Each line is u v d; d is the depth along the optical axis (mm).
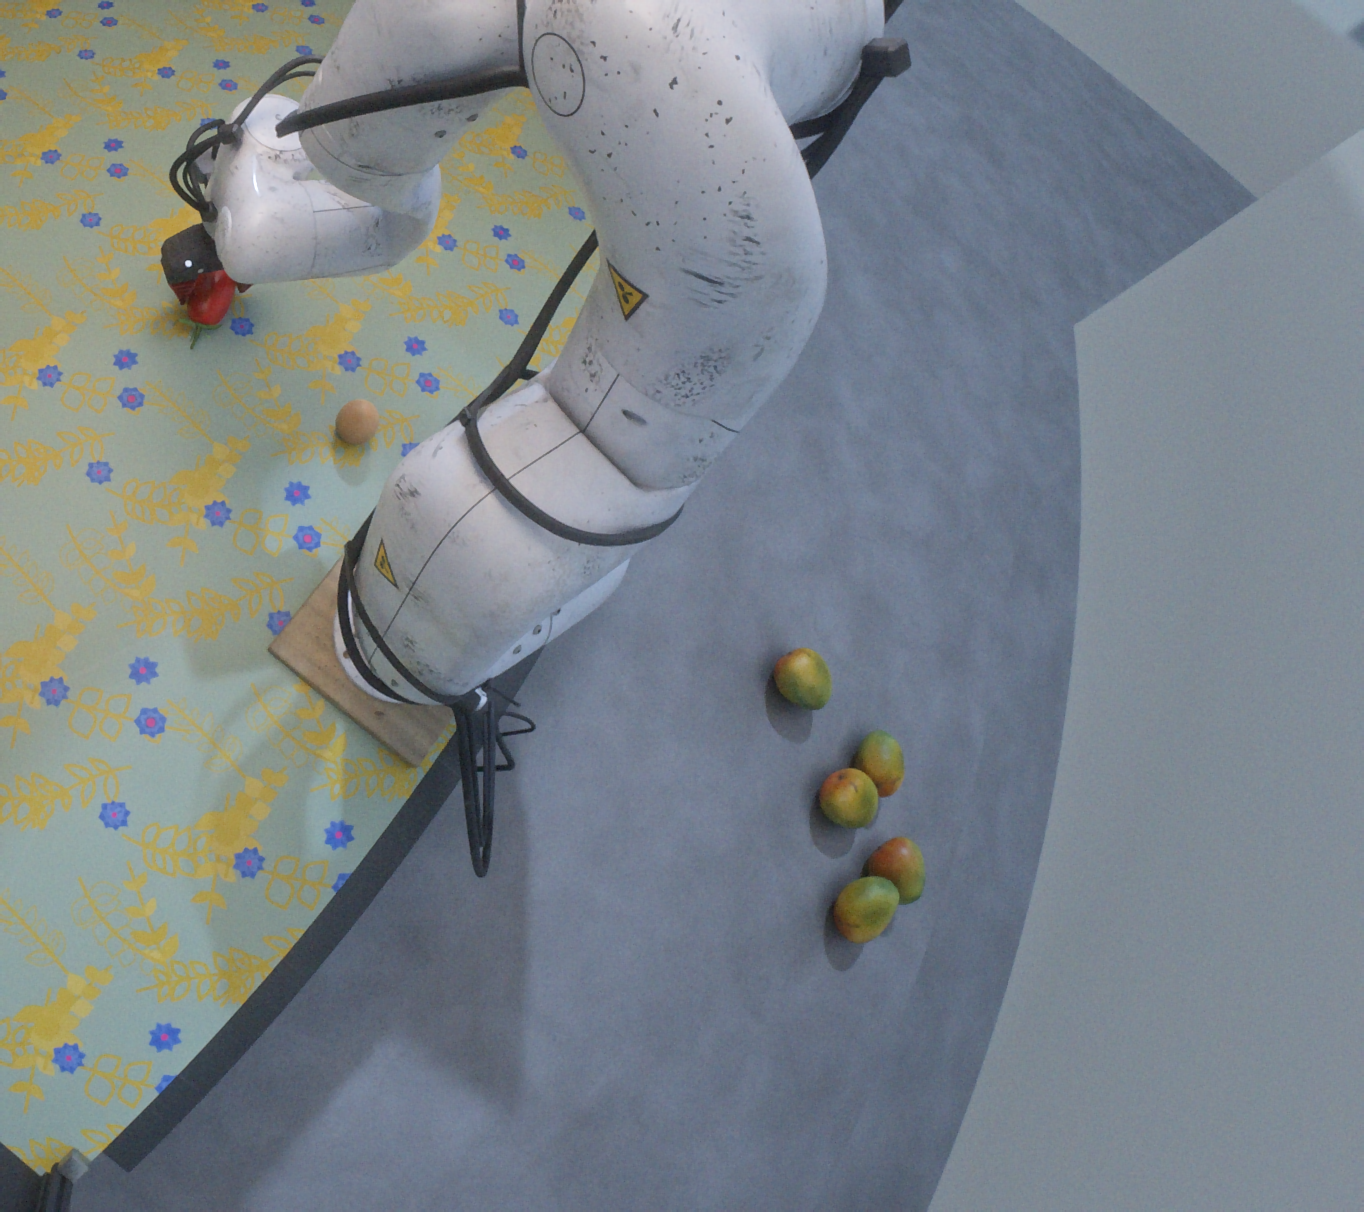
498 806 1304
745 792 1268
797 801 1243
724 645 1424
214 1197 972
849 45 192
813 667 1277
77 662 655
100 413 770
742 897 1163
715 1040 1029
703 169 174
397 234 522
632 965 1128
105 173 924
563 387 296
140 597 683
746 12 169
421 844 1279
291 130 379
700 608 1468
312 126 363
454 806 1310
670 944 1138
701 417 239
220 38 1053
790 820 1226
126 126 963
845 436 1659
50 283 846
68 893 561
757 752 1305
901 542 1507
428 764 605
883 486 1584
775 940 1109
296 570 692
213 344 807
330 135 383
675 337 222
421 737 606
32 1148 457
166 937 544
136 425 764
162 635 666
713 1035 1034
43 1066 491
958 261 1974
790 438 1661
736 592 1480
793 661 1309
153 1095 480
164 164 930
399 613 343
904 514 1543
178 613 675
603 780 1311
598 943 1157
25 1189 415
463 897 1225
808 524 1547
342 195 532
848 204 2077
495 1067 1061
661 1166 918
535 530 267
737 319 199
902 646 1379
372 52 318
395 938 1197
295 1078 1079
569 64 195
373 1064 1084
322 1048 1104
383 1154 996
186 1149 1019
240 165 544
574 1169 942
